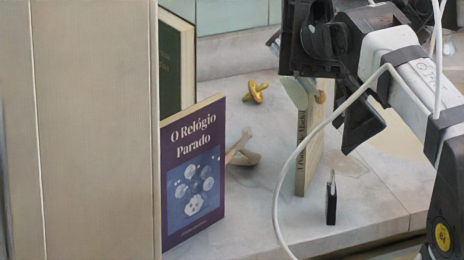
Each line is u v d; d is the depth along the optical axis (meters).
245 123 1.894
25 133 0.956
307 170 1.693
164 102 1.843
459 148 1.036
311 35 1.328
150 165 1.106
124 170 1.096
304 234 1.608
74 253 1.109
